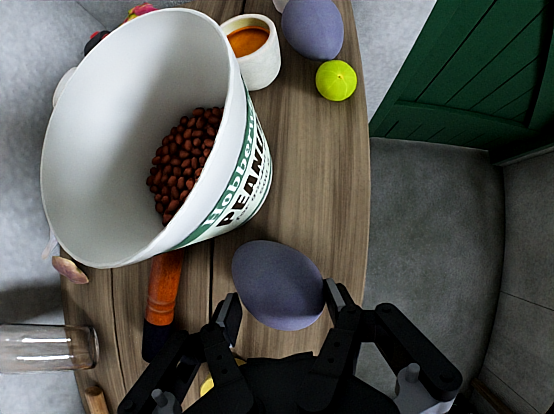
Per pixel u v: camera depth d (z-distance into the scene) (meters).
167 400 0.063
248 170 0.101
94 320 0.212
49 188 0.086
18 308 0.163
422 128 0.765
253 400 0.053
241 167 0.089
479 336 0.740
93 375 0.207
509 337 0.592
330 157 0.179
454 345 0.769
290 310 0.116
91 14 0.230
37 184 0.209
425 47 0.295
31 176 0.199
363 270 0.165
